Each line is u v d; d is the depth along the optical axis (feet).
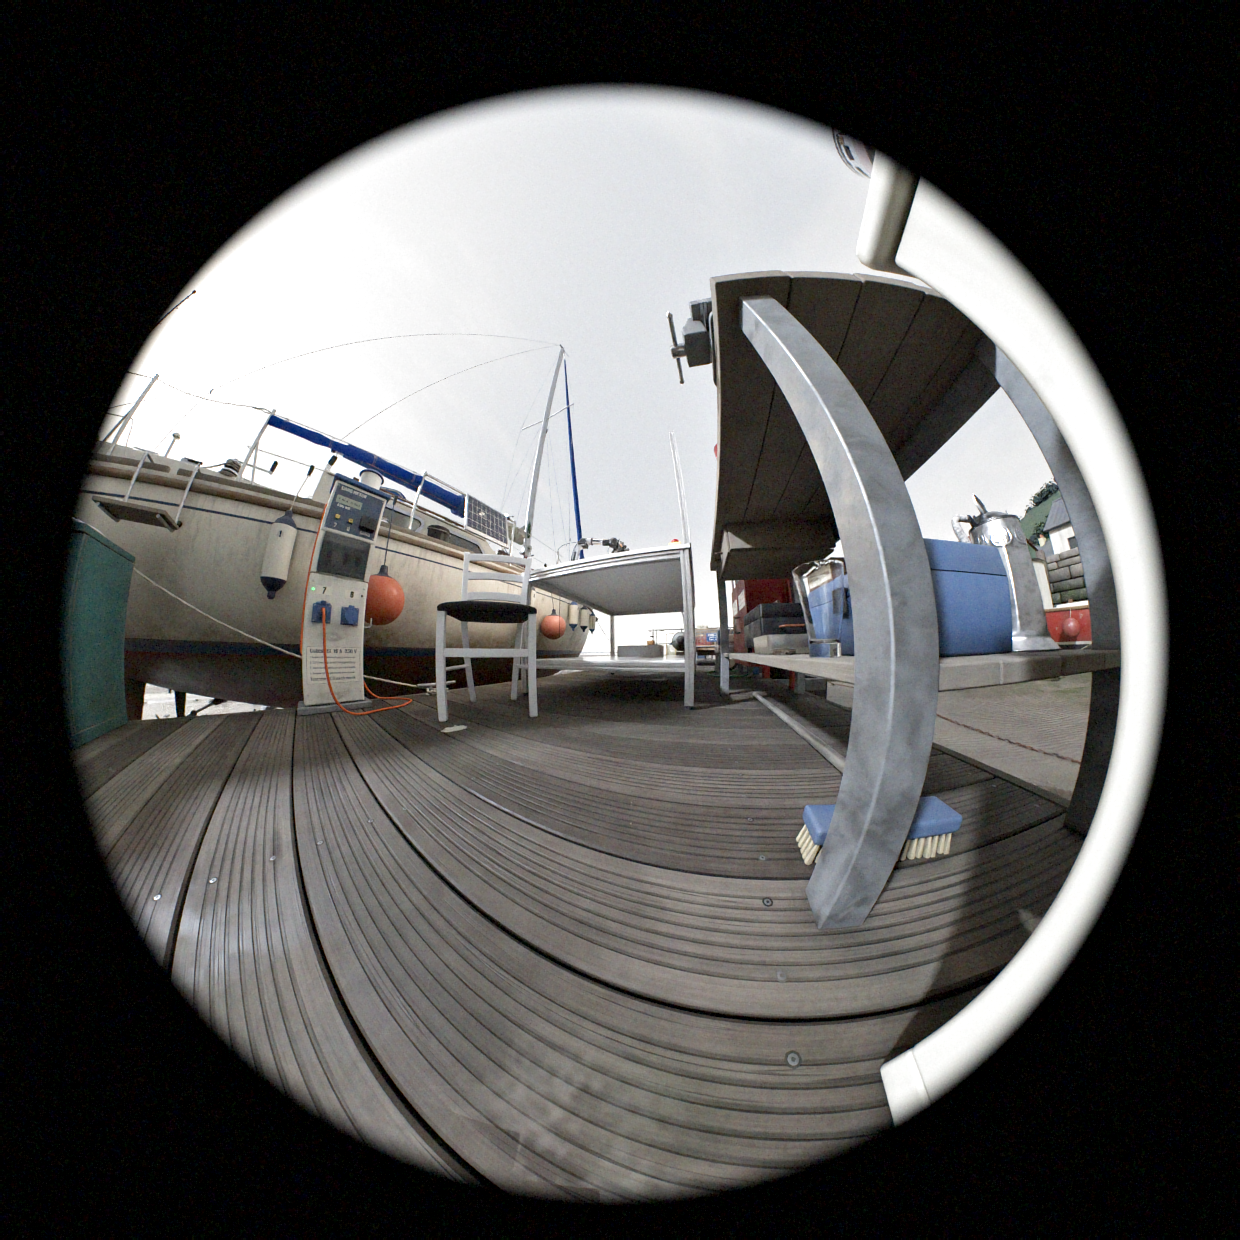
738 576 3.635
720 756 1.687
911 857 0.315
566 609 11.599
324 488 2.691
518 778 1.387
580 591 5.968
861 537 0.378
